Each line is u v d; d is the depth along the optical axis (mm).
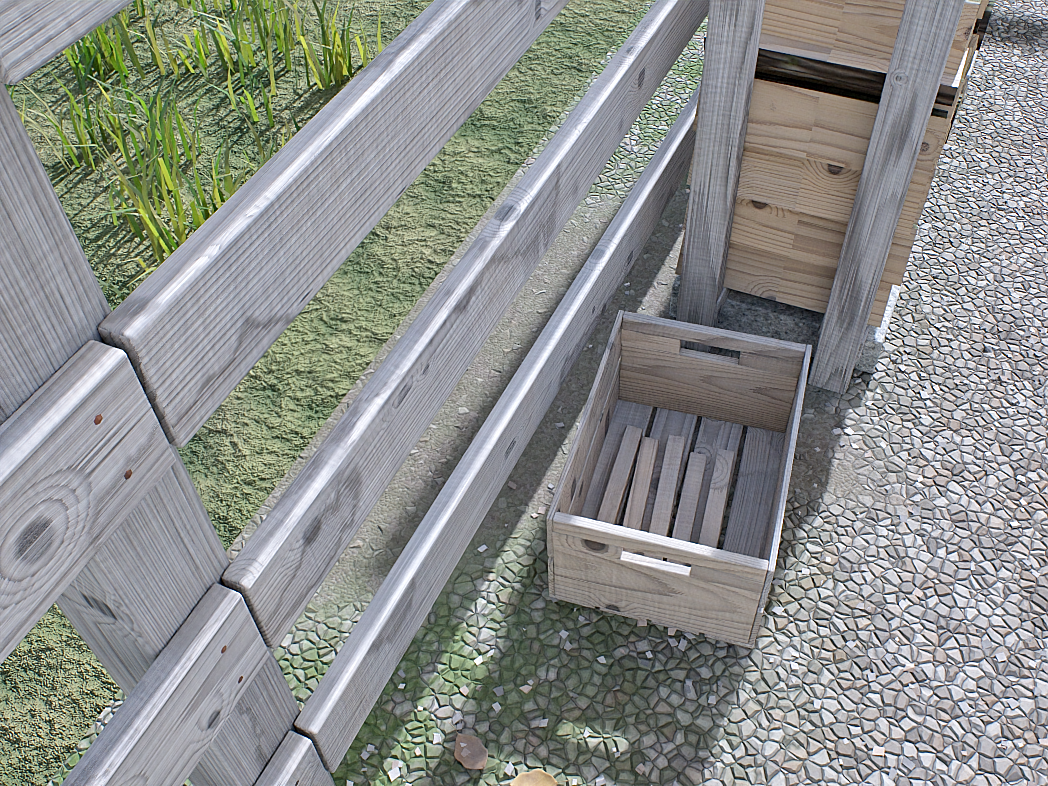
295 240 816
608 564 1471
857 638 1528
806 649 1519
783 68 1544
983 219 2159
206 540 888
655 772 1406
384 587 1276
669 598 1490
